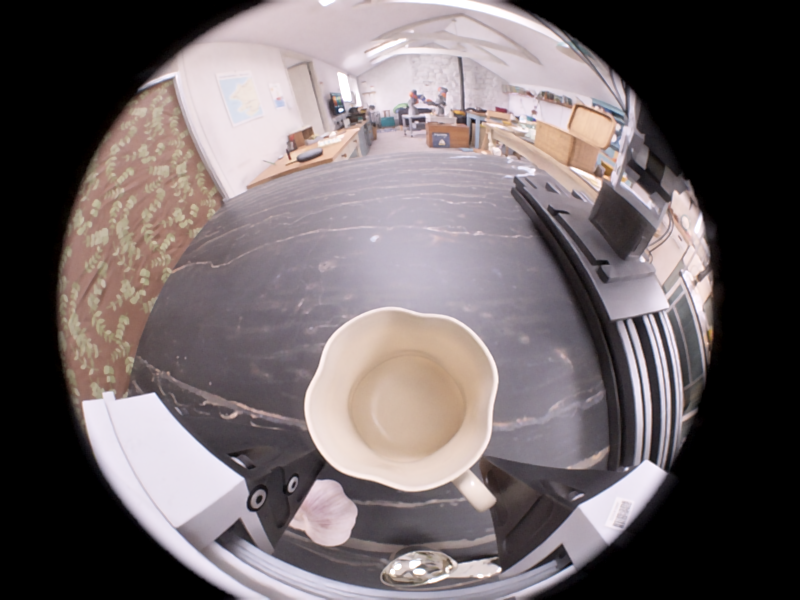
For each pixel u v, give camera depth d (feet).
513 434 0.385
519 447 0.361
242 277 0.845
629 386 0.246
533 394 0.428
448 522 0.282
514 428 0.393
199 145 1.040
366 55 6.390
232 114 1.904
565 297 0.564
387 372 0.487
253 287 0.790
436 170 1.202
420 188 1.054
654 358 0.225
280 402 0.511
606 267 0.394
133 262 0.700
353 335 0.279
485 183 1.052
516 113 10.801
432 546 0.241
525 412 0.408
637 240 0.298
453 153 1.435
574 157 1.881
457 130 8.383
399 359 0.479
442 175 1.145
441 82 10.712
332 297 0.693
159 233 0.948
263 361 0.590
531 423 0.387
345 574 0.181
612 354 0.363
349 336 0.276
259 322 0.679
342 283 0.722
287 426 0.470
